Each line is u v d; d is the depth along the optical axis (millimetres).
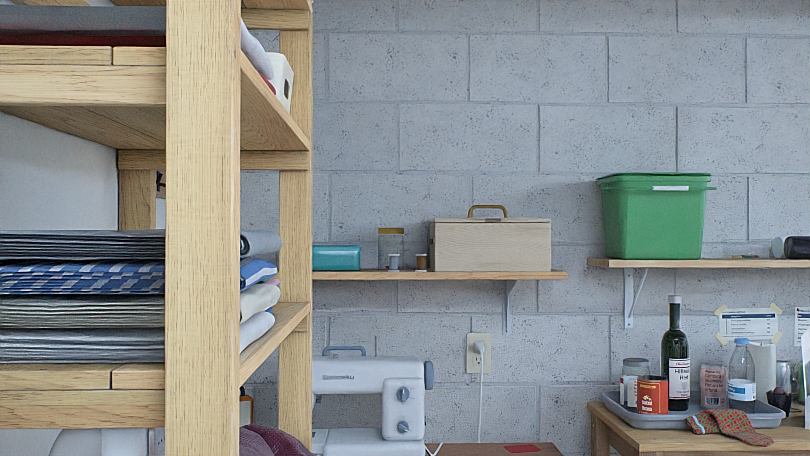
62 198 1302
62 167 1302
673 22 2288
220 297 748
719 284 2284
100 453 827
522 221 2041
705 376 2129
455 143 2256
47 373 779
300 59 1592
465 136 2257
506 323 2250
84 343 833
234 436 757
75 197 1358
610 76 2276
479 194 2256
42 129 1224
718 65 2289
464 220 2035
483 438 2254
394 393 1917
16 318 816
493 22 2263
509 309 2254
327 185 2240
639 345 2272
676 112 2286
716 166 2285
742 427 1890
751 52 2293
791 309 2292
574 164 2268
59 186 1290
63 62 782
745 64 2296
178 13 748
